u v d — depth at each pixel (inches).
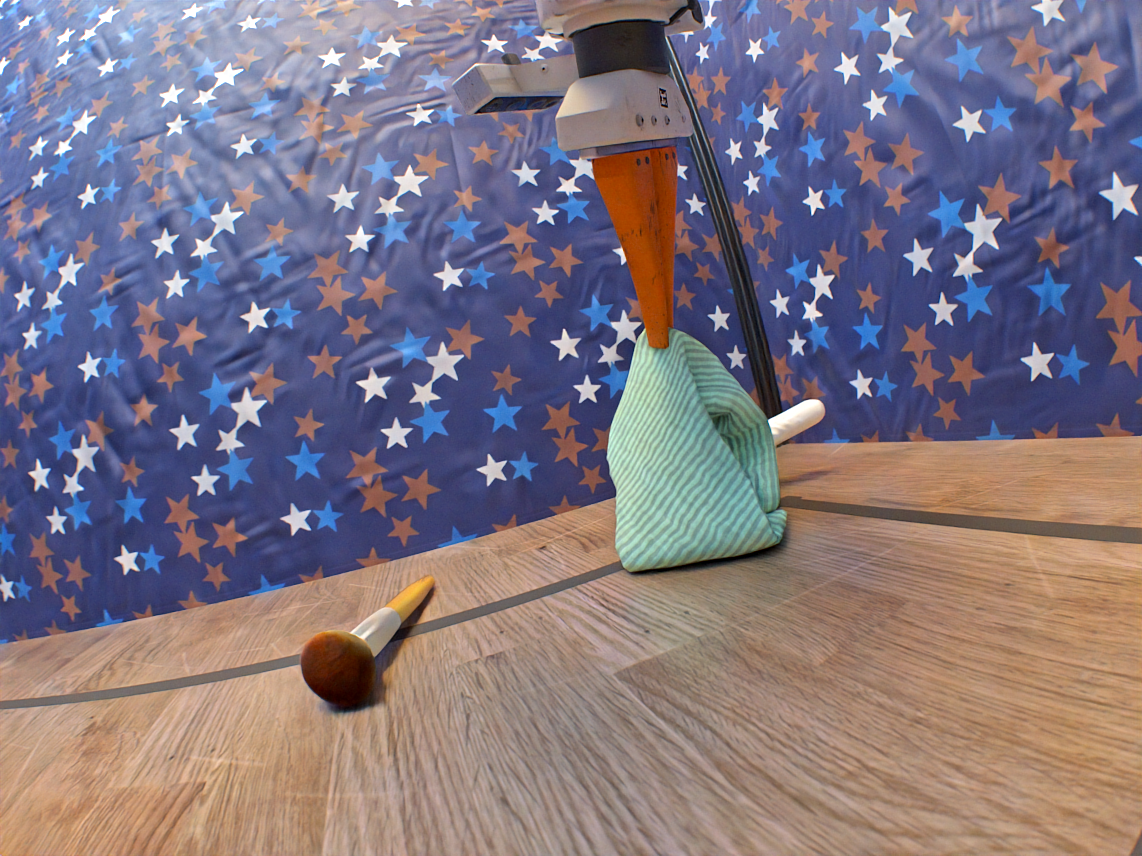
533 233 20.64
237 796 4.91
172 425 15.63
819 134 16.94
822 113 16.39
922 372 15.88
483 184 19.97
